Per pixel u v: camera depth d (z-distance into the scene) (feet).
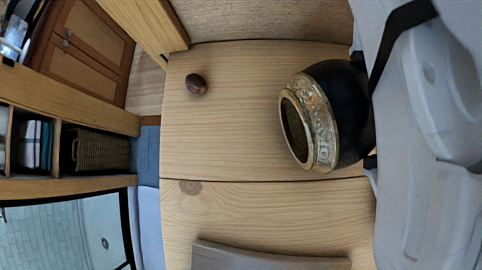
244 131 0.660
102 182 2.489
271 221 0.614
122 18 0.441
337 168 0.435
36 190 1.062
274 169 0.638
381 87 0.255
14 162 1.120
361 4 0.253
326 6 0.497
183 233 0.623
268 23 0.615
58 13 1.435
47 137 1.465
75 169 2.067
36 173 1.391
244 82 0.684
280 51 0.693
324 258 0.566
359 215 0.594
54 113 1.463
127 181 3.248
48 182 1.305
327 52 0.684
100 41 2.724
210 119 0.673
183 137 0.670
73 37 1.938
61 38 1.653
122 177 3.092
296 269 0.533
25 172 1.172
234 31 0.663
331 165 0.405
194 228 0.624
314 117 0.379
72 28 1.866
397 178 0.220
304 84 0.407
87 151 2.358
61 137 2.383
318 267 0.529
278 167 0.638
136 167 3.683
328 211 0.606
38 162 1.272
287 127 0.579
